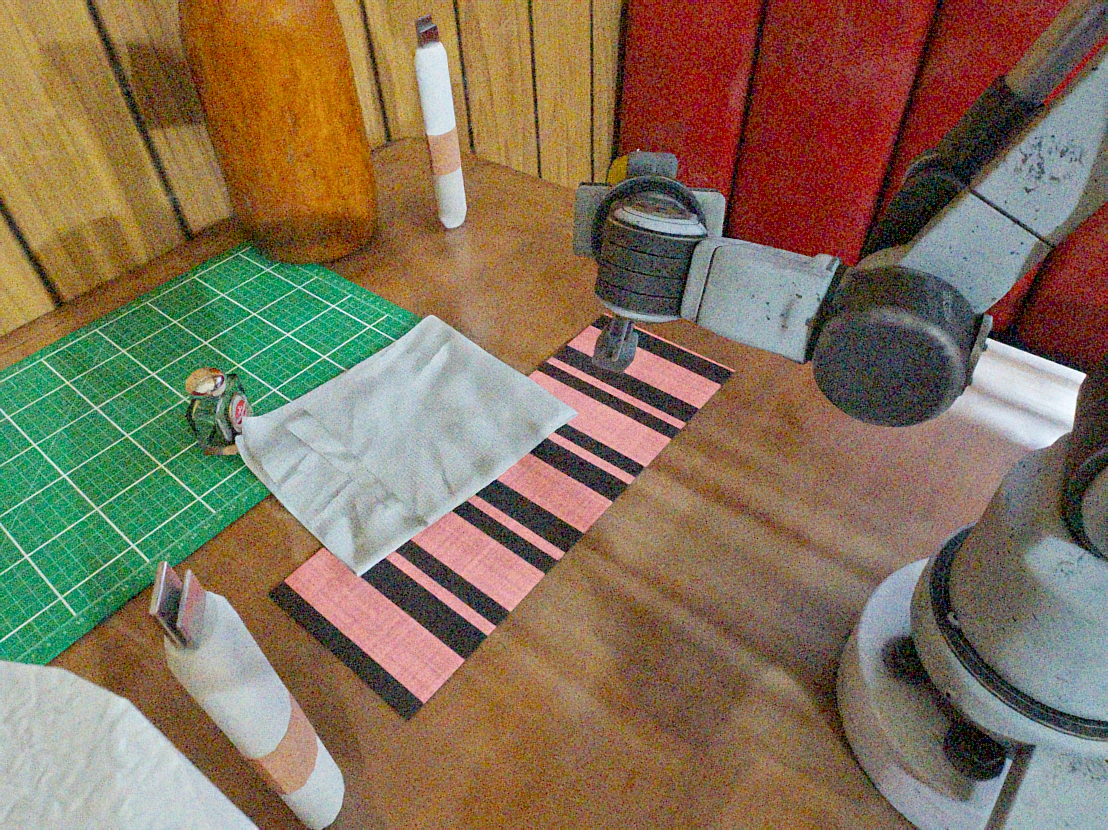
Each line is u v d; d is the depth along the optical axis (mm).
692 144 1186
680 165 1219
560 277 691
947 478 503
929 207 269
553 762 381
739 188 1176
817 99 1027
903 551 463
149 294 693
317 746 330
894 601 386
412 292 683
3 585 467
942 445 525
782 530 479
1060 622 261
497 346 623
